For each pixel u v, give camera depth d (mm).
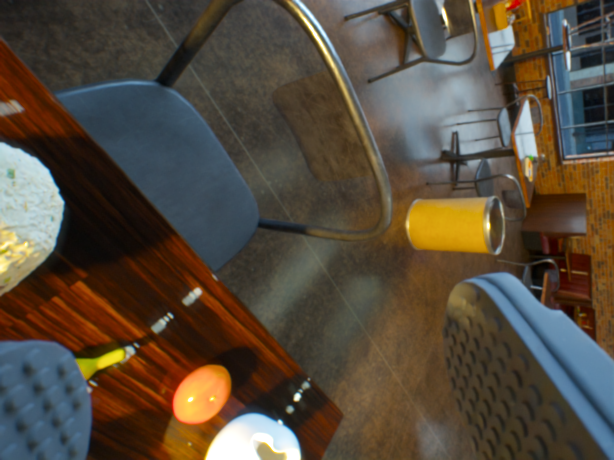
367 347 1920
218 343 365
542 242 5710
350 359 1788
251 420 356
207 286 358
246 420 356
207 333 355
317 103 526
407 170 2430
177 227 568
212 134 623
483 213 2092
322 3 1739
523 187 2697
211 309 360
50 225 211
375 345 1988
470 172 3635
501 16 2065
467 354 70
